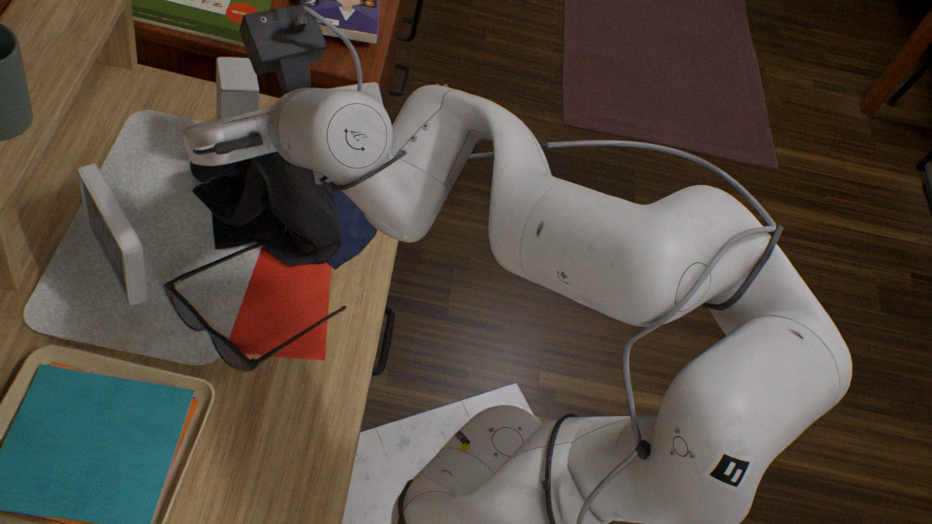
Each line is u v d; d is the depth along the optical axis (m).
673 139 2.537
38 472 0.871
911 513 1.962
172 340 0.991
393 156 0.805
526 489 0.732
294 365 1.009
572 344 2.040
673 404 0.624
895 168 2.665
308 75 0.868
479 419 0.879
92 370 0.951
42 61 1.025
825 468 1.983
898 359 2.219
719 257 0.643
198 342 0.996
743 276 0.696
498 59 2.596
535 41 2.682
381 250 1.133
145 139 1.155
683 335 2.124
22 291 0.995
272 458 0.938
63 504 0.858
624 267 0.637
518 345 2.007
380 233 1.149
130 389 0.939
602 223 0.659
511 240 0.706
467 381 1.922
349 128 0.764
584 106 2.542
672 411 0.623
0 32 0.917
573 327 2.070
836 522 1.908
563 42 2.700
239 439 0.943
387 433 1.183
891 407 2.125
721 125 2.617
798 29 3.003
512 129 0.756
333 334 1.044
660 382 2.028
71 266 1.021
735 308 0.715
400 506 0.810
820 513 1.913
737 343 0.654
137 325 0.994
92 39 1.062
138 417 0.923
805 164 2.596
